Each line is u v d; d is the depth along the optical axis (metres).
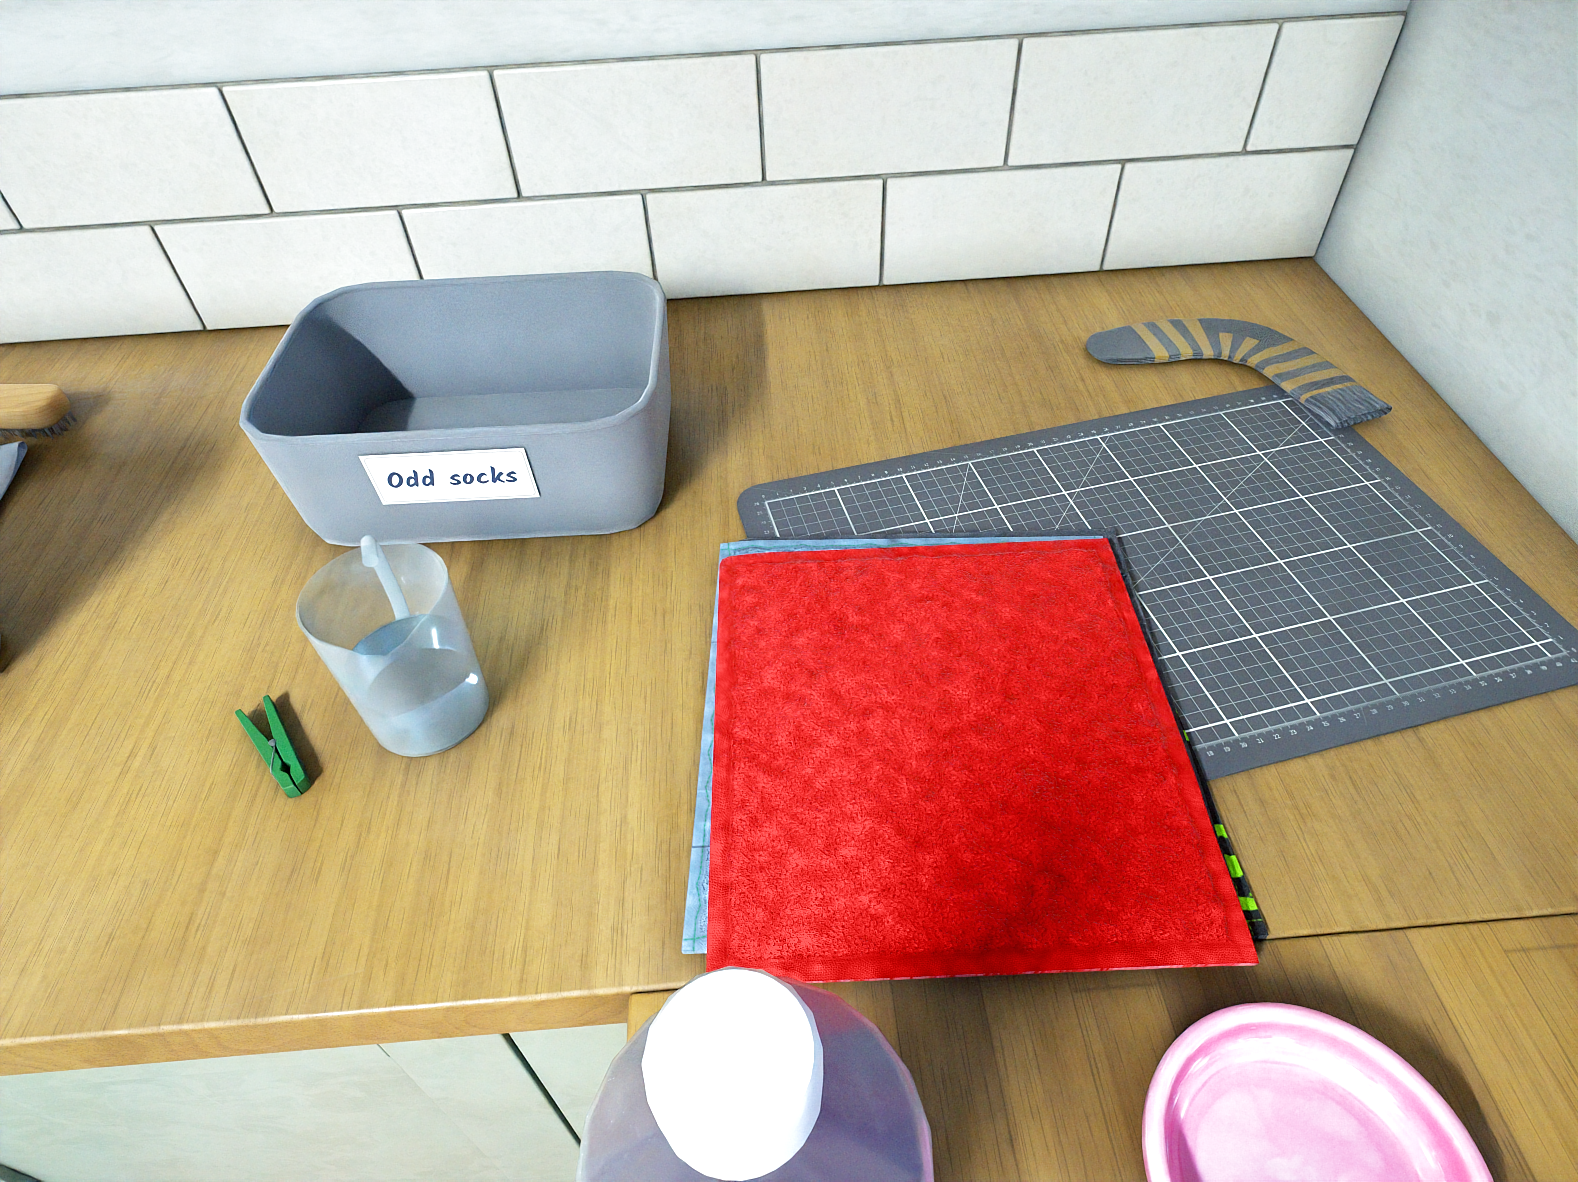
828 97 0.750
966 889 0.453
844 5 0.713
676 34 0.719
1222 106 0.776
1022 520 0.648
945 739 0.509
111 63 0.707
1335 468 0.674
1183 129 0.787
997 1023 0.426
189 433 0.752
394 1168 0.704
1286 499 0.653
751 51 0.727
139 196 0.766
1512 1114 0.395
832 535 0.632
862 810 0.481
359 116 0.735
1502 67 0.655
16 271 0.803
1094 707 0.520
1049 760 0.498
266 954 0.459
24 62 0.702
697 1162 0.163
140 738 0.550
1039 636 0.556
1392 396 0.733
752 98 0.747
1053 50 0.737
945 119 0.768
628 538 0.652
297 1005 0.442
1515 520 0.635
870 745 0.508
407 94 0.727
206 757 0.539
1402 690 0.540
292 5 0.688
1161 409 0.727
